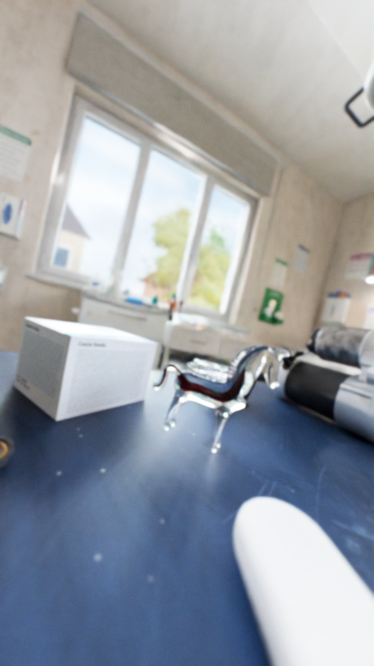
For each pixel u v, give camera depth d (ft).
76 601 0.242
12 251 4.752
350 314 8.191
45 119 4.614
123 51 4.868
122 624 0.232
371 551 0.401
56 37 4.451
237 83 5.595
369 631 0.208
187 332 5.191
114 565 0.289
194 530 0.371
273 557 0.268
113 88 4.911
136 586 0.271
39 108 4.538
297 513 0.353
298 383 1.308
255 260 7.607
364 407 0.970
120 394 0.798
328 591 0.239
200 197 6.809
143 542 0.330
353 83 4.982
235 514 0.426
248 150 6.657
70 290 5.372
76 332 0.671
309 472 0.640
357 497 0.564
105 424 0.656
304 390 1.266
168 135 5.760
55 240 5.266
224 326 6.019
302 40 4.460
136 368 0.840
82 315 4.015
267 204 7.474
